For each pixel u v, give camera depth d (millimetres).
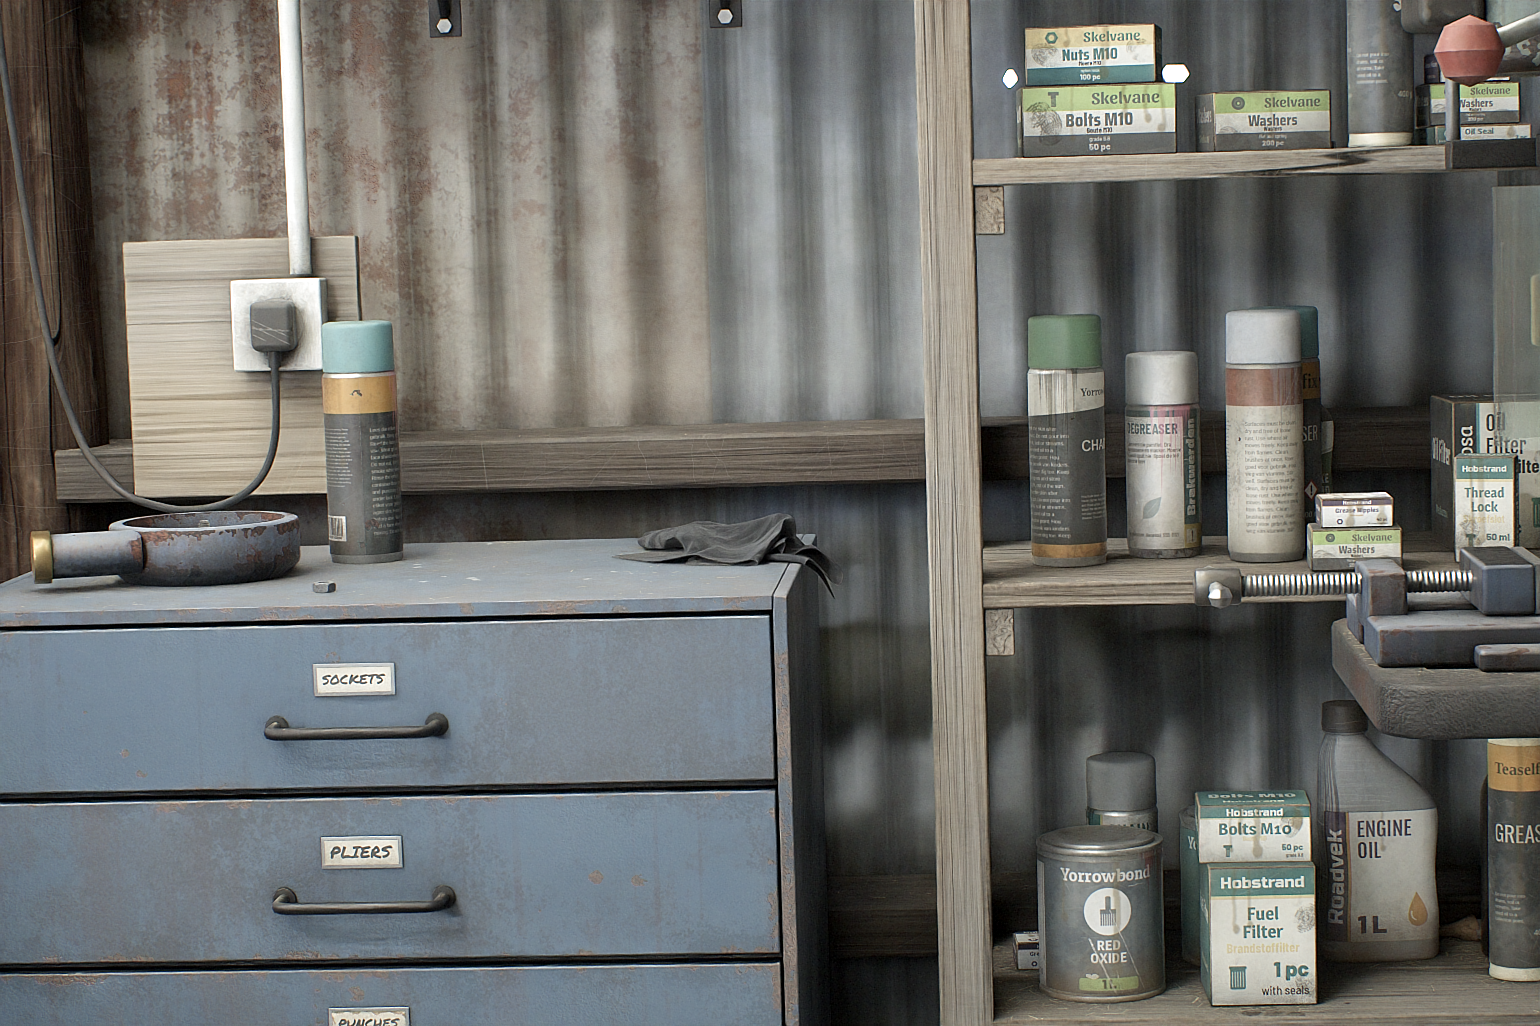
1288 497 2825
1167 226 3187
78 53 3153
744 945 2652
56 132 3129
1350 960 2937
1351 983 2865
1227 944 2791
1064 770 3261
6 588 2832
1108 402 3211
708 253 3218
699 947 2655
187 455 3095
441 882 2663
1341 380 3192
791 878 2644
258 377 3083
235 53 3226
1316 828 3244
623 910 2656
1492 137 2708
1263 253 3187
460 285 3236
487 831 2656
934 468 2734
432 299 3253
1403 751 3226
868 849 3265
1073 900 2820
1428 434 3038
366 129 3234
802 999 2695
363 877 2667
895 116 3208
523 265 3239
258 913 2675
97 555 2784
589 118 3225
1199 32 3181
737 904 2649
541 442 3092
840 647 3261
